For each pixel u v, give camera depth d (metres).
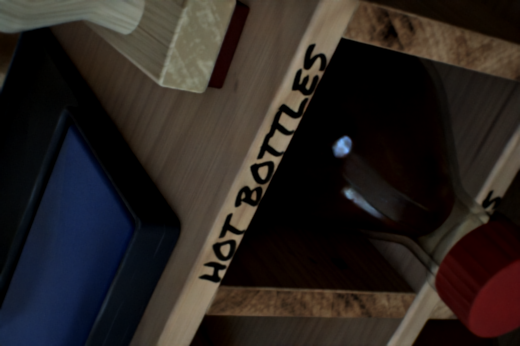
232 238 0.289
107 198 0.308
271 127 0.270
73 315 0.319
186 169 0.298
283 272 0.324
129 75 0.334
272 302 0.316
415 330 0.362
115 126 0.338
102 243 0.307
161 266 0.300
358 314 0.341
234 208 0.282
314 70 0.266
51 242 0.337
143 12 0.285
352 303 0.336
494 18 0.323
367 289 0.338
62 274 0.328
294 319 0.406
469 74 0.343
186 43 0.271
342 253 0.355
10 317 0.360
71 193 0.329
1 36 0.571
